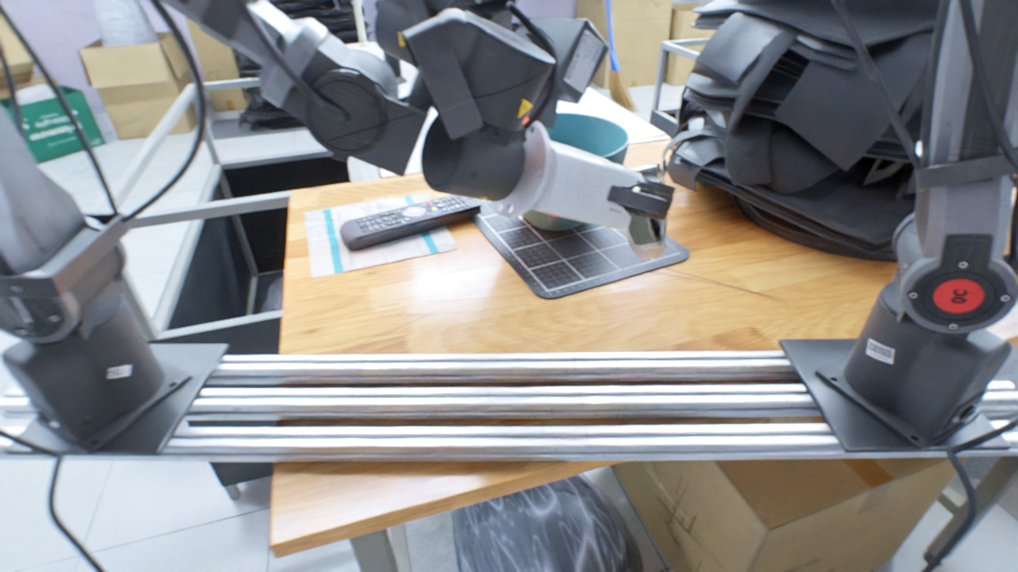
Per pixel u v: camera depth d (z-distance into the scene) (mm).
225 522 1203
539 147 374
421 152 373
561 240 710
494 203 410
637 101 3787
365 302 610
